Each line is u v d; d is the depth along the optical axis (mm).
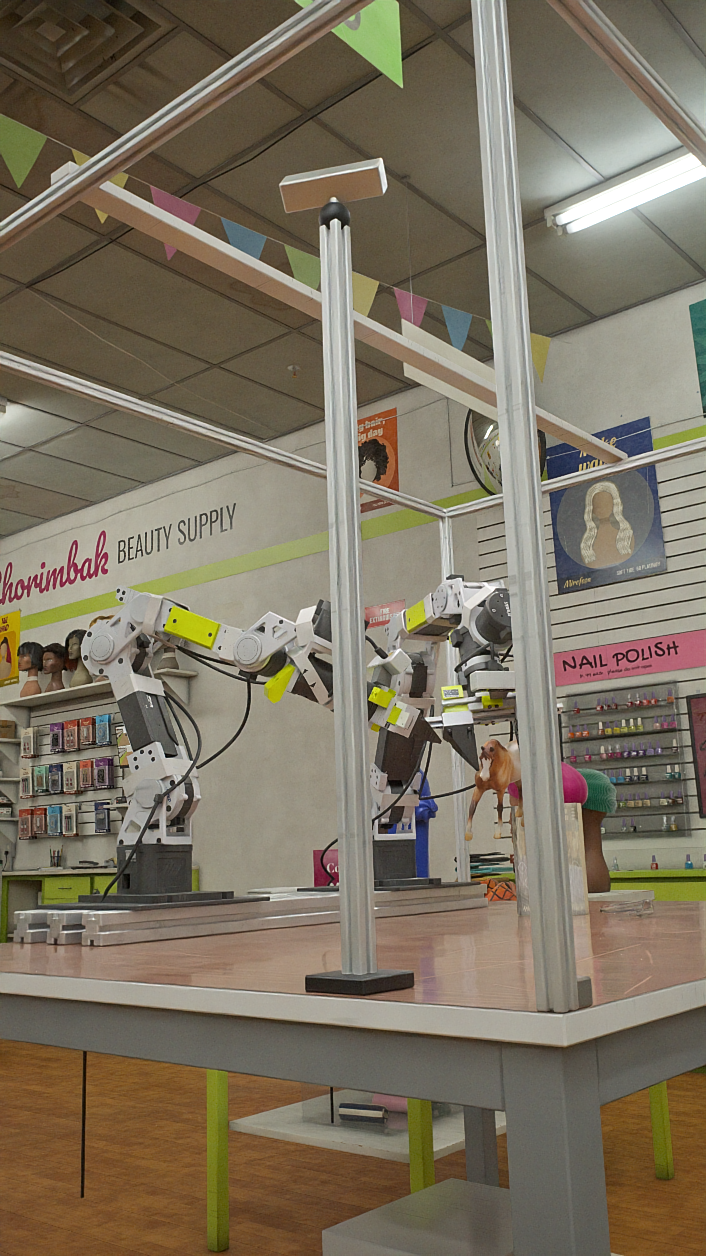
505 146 804
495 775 1540
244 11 3593
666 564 5340
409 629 1798
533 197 4692
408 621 1803
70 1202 3123
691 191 4689
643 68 1052
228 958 1129
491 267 793
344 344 932
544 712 717
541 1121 687
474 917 1679
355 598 893
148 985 929
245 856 6909
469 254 5120
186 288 5325
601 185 4603
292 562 7001
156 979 951
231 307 5523
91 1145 3747
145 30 3684
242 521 7359
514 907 1929
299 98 4027
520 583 744
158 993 919
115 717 7912
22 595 8946
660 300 5566
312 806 6606
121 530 8209
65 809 7978
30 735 8394
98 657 1595
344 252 956
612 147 4379
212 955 1171
